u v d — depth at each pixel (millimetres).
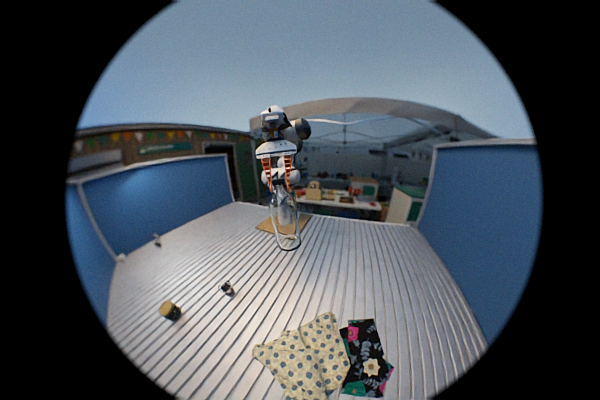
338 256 475
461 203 236
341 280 353
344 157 3832
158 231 459
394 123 1672
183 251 415
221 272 360
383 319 183
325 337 155
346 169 3960
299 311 250
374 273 355
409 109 722
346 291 306
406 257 387
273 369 77
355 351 115
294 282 357
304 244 569
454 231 258
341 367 82
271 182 270
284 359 101
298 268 422
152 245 366
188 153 1578
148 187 387
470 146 161
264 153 292
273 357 104
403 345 90
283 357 106
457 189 262
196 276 305
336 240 603
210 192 936
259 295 295
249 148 3129
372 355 96
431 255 343
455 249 228
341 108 1010
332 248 530
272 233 655
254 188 3619
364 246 517
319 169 4350
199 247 475
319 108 1090
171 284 221
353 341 143
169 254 360
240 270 389
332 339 150
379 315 199
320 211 2256
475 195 163
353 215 2005
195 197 785
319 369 82
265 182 656
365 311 224
